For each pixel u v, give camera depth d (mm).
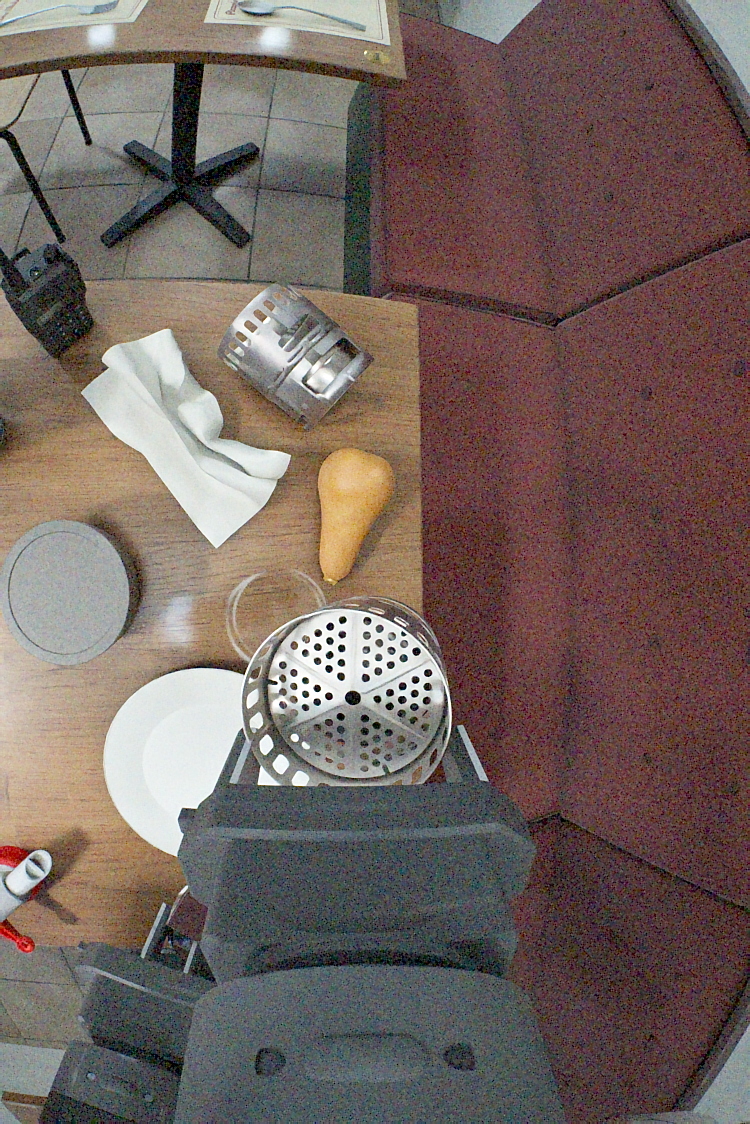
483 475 862
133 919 394
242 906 109
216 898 111
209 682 417
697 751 661
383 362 483
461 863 128
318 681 231
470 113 858
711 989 533
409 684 228
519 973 938
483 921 107
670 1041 567
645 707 764
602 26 590
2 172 846
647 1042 613
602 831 830
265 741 441
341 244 1224
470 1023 69
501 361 875
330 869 125
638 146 635
